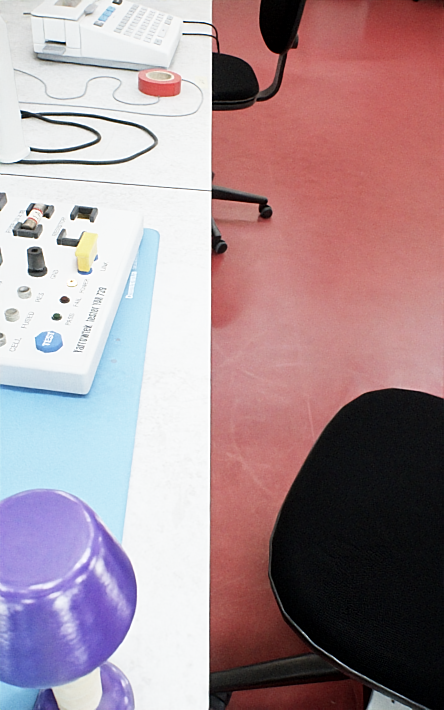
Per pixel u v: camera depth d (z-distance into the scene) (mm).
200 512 329
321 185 2620
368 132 3135
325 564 659
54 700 237
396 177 2749
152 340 432
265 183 2587
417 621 619
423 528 703
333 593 635
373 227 2380
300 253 2187
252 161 2743
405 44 4541
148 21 913
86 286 425
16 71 826
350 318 1920
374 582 647
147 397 390
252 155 2792
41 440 354
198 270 504
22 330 384
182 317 455
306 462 782
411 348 1833
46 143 663
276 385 1660
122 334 431
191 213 575
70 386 373
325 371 1721
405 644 601
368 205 2517
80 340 382
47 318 395
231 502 1362
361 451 785
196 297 475
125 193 593
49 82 805
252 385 1652
